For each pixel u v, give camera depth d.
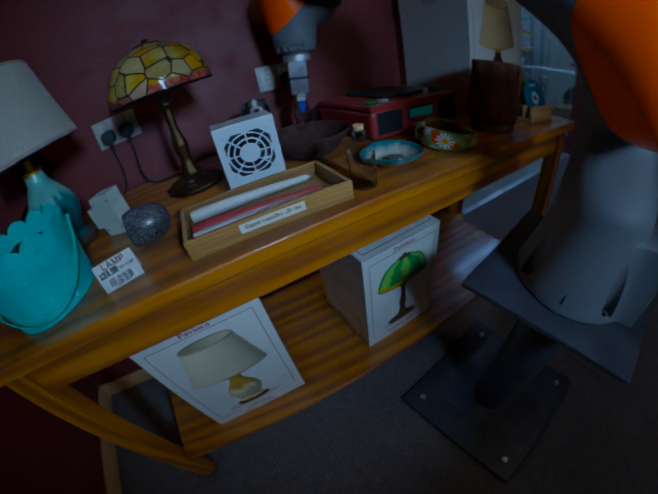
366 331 0.791
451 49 0.629
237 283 0.400
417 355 0.972
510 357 0.577
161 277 0.336
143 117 0.602
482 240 1.118
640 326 0.297
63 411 0.333
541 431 0.628
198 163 0.701
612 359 0.279
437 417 0.765
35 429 0.488
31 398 0.289
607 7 0.131
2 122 0.241
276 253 0.367
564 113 2.254
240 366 0.594
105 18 0.417
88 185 0.609
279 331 0.933
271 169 0.482
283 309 1.008
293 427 0.829
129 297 0.314
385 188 0.420
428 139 0.511
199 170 0.555
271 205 0.386
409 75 0.828
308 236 0.378
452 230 1.202
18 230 0.326
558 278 0.358
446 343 0.984
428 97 0.590
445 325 1.047
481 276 0.465
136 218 0.362
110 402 0.931
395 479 0.646
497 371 0.642
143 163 0.664
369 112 0.549
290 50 0.540
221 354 0.546
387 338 0.847
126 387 0.989
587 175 0.295
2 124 0.241
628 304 0.296
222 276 0.345
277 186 0.445
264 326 0.565
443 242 1.150
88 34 0.418
